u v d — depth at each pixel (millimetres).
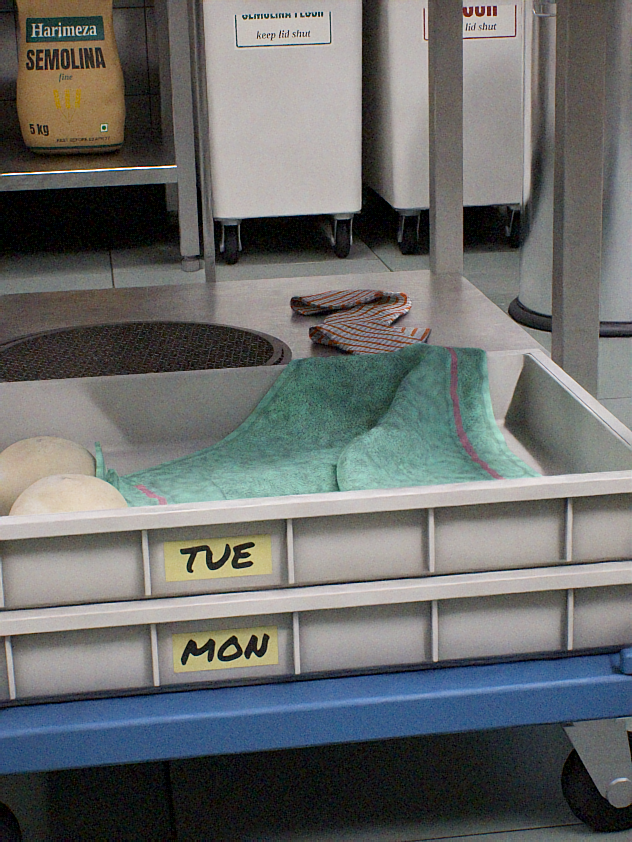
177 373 1459
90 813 1305
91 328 1872
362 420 1458
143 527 1113
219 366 1711
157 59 3863
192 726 1138
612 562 1187
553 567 1181
